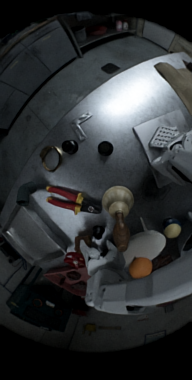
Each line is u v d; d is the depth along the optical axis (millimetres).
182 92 152
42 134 1156
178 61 105
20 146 1248
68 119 240
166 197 242
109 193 254
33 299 696
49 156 272
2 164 1392
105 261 142
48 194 299
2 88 533
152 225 267
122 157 241
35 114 1106
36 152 276
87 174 265
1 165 1402
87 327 669
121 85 194
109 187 263
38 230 343
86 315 968
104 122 229
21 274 1219
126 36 475
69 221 309
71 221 307
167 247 276
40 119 1113
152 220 263
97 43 647
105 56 742
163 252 284
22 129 1185
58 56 603
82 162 260
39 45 310
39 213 325
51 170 265
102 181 263
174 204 241
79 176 270
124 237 125
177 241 258
